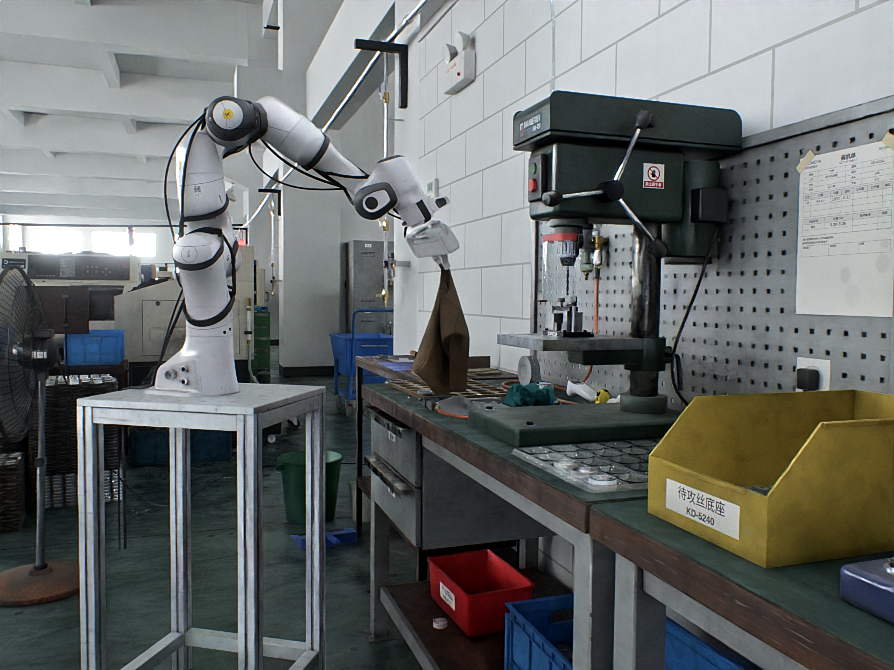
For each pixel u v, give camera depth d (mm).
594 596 1050
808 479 781
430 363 1916
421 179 3828
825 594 701
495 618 1984
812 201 1382
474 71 3091
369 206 1848
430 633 1985
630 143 1430
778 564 773
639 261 1560
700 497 864
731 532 815
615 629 986
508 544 2589
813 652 640
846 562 787
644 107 1464
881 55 1282
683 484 895
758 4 1557
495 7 2889
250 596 1596
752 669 1589
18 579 2660
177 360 1771
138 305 4927
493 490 1407
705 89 1719
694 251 1554
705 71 1718
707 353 1668
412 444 1867
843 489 797
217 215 1773
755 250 1524
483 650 1892
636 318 1569
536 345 1413
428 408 1834
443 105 3488
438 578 2147
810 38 1428
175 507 2036
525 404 1883
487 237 2985
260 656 1627
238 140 1763
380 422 2042
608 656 1062
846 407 1065
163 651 1958
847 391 1064
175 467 2032
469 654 1870
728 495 820
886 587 638
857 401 1065
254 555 1592
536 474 1164
